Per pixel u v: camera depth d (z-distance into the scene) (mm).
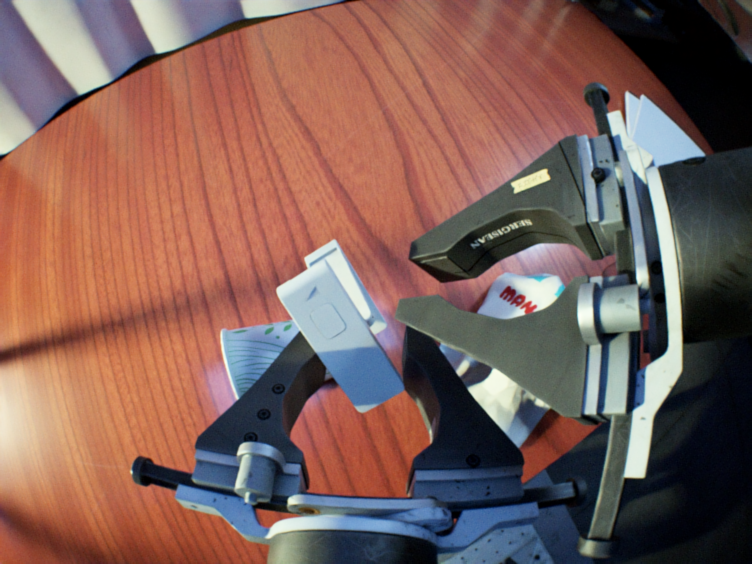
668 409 1096
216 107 455
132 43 453
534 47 558
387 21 544
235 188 413
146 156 423
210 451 118
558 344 95
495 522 104
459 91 491
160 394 332
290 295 155
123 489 291
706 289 63
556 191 117
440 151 449
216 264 382
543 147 468
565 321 97
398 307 151
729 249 57
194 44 731
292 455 120
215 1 468
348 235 402
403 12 559
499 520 105
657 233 80
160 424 321
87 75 437
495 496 108
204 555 278
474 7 590
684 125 552
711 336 69
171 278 373
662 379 74
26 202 391
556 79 530
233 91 466
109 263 372
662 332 88
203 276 376
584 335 84
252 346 288
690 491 969
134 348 344
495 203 136
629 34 999
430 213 418
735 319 60
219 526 292
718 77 2230
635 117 497
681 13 1363
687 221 66
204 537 286
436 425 141
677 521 924
